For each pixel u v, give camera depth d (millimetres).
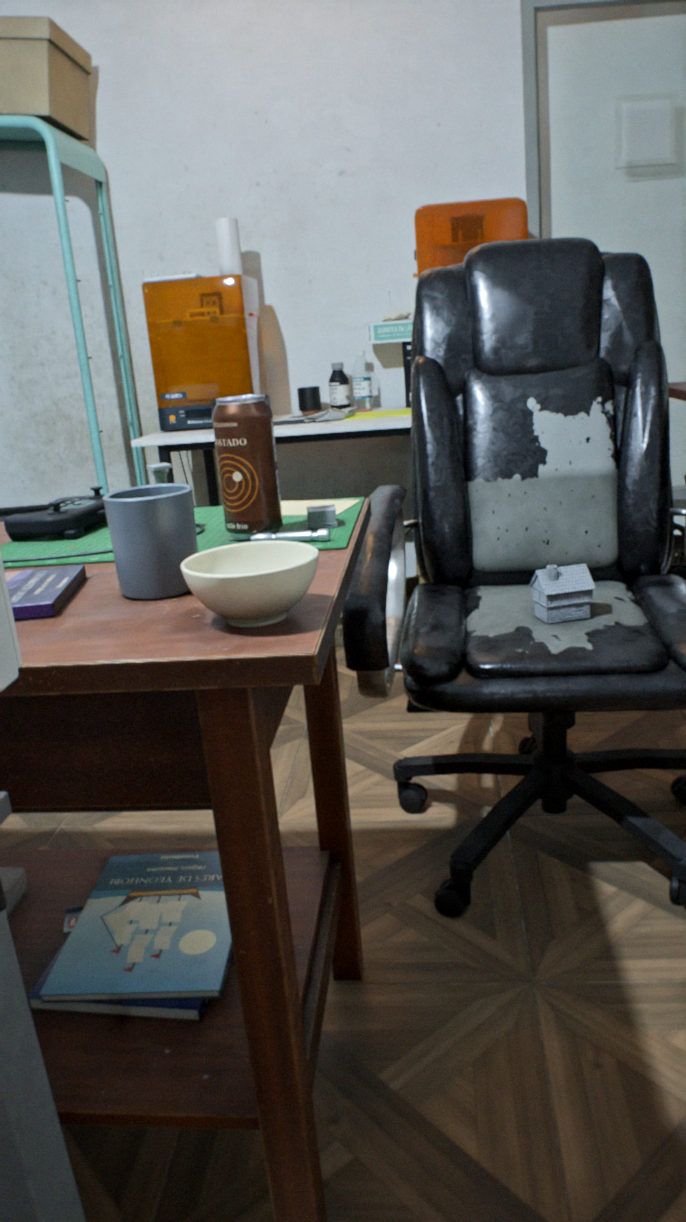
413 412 1746
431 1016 1235
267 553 726
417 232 2927
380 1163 1011
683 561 2560
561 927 1400
